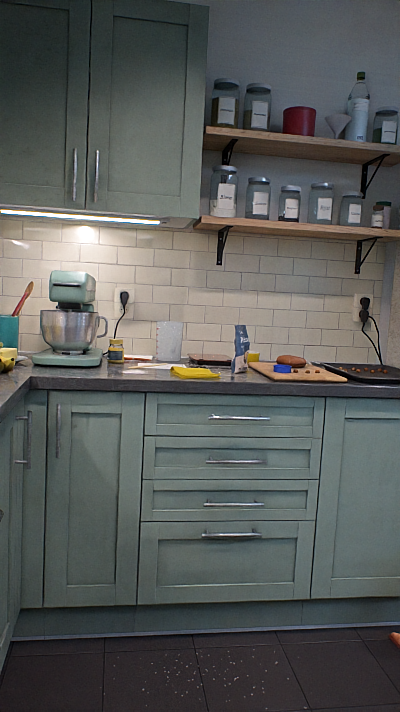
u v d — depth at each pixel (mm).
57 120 1883
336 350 2459
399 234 2202
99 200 1925
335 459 1879
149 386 1735
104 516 1791
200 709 1591
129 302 2277
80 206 1918
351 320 2453
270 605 1978
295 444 1851
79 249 2246
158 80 1916
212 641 1906
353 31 2315
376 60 2343
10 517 1557
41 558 1769
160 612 1919
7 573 1567
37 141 1881
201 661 1799
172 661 1792
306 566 1909
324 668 1797
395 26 2338
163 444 1785
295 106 2135
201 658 1814
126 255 2277
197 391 1760
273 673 1760
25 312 2244
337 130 2209
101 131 1900
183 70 1924
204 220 2082
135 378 1738
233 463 1782
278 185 2344
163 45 1905
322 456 1871
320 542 1907
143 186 1950
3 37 1828
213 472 1820
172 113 1935
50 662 1756
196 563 1857
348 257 2417
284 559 1903
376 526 1940
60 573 1784
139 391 1734
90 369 1878
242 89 2276
